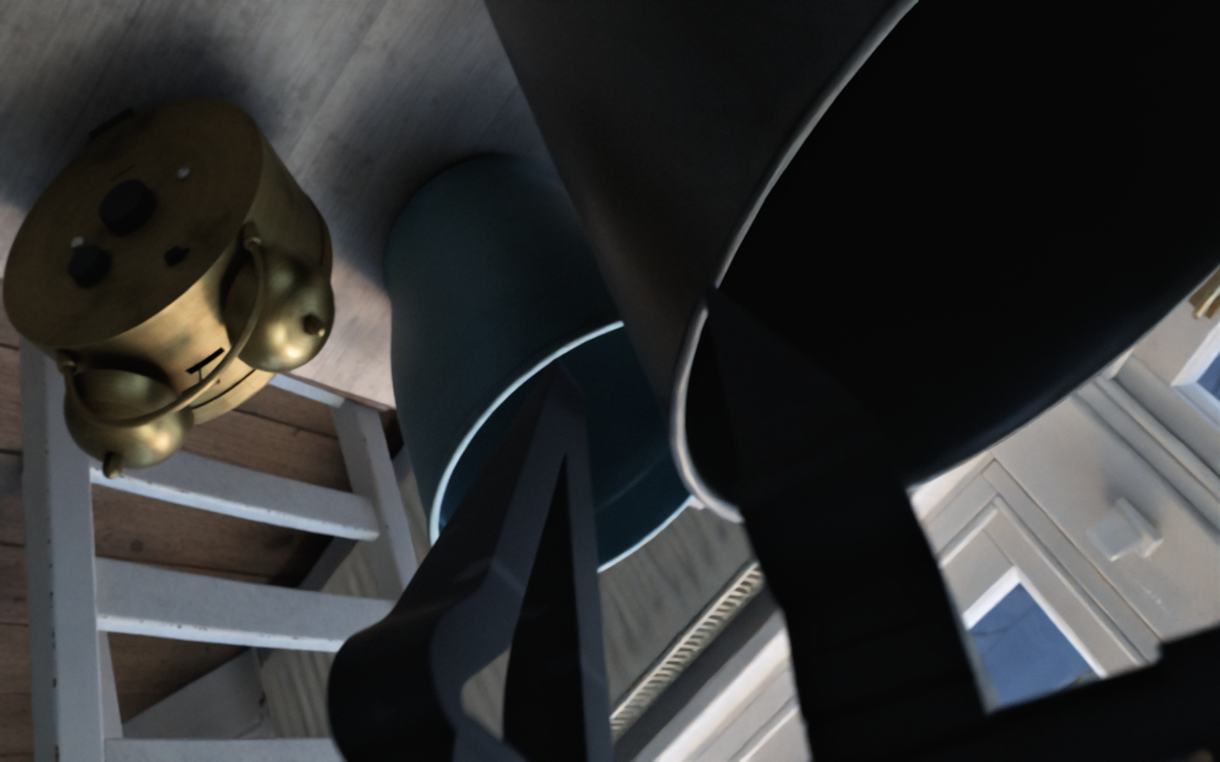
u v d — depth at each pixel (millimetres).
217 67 396
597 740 153
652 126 194
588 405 552
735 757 1225
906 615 97
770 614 1240
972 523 1107
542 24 251
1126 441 992
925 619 95
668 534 1238
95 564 639
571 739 151
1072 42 346
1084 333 326
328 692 126
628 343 541
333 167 455
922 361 329
